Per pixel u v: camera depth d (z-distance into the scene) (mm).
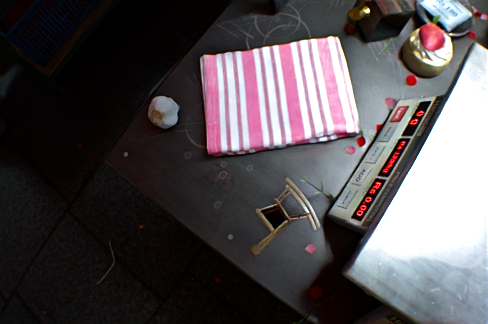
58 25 1448
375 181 403
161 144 523
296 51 512
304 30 544
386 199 353
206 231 479
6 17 1434
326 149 488
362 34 530
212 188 494
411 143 391
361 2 463
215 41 560
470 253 311
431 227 324
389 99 494
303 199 426
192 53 560
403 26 495
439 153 342
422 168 341
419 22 523
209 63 515
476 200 324
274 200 448
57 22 1450
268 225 424
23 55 1530
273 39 547
